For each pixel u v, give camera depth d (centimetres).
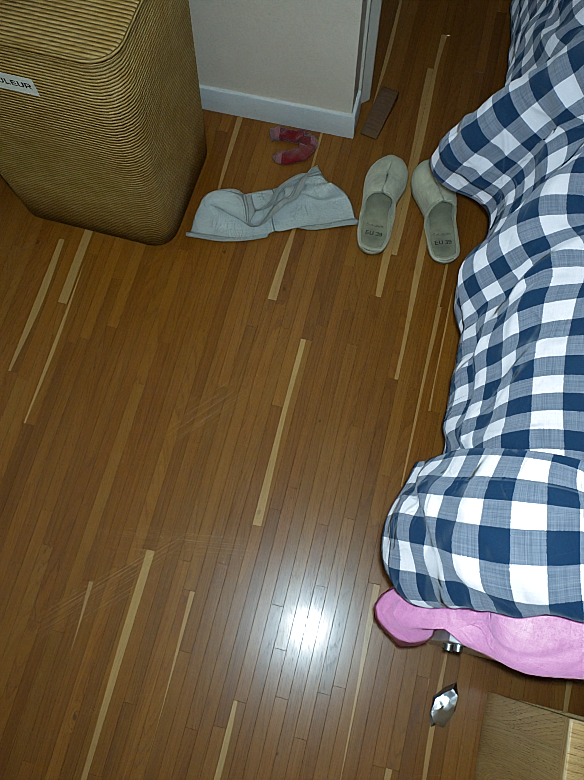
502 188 114.8
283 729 128.6
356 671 131.5
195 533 139.5
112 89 110.5
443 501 86.9
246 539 139.1
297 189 157.6
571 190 95.2
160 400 148.0
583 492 77.3
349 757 127.1
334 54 145.8
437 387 148.2
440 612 94.8
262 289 155.6
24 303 155.1
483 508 81.3
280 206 156.1
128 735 128.6
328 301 154.5
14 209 162.4
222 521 140.2
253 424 146.2
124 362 150.7
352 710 129.5
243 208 157.3
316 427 145.9
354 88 153.6
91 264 157.9
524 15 133.5
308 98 159.6
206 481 142.7
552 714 95.9
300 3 136.0
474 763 126.6
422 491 91.5
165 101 129.4
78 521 140.5
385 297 154.7
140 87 116.3
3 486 142.8
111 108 114.3
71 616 135.0
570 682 130.5
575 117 101.5
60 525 140.3
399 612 100.8
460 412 104.6
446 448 107.7
